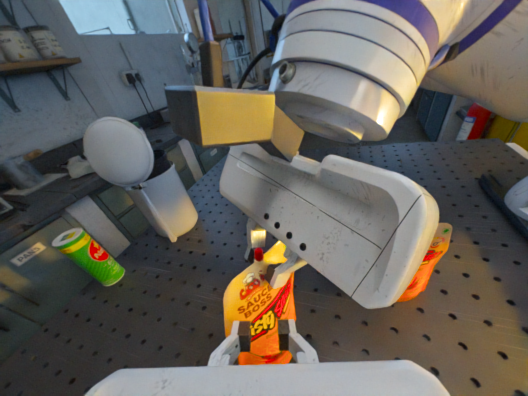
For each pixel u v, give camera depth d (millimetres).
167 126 1547
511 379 297
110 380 117
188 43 1568
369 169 103
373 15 94
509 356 316
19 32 945
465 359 323
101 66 1365
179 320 467
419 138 2493
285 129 120
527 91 142
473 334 346
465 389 298
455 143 851
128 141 482
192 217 710
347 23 97
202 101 79
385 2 92
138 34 1566
